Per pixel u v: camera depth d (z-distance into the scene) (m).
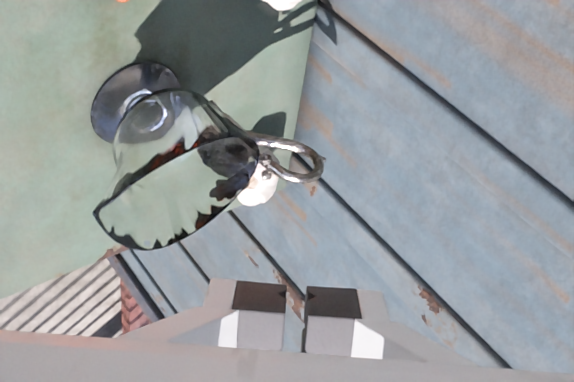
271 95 0.810
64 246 0.773
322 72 0.811
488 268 0.702
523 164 0.623
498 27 0.598
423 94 0.685
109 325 2.697
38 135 0.663
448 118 0.669
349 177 0.836
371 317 0.132
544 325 0.668
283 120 0.849
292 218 0.972
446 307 0.768
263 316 0.132
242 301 0.135
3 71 0.602
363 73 0.744
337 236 0.898
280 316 0.132
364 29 0.731
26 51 0.603
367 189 0.816
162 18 0.660
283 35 0.762
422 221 0.758
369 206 0.824
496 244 0.683
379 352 0.125
